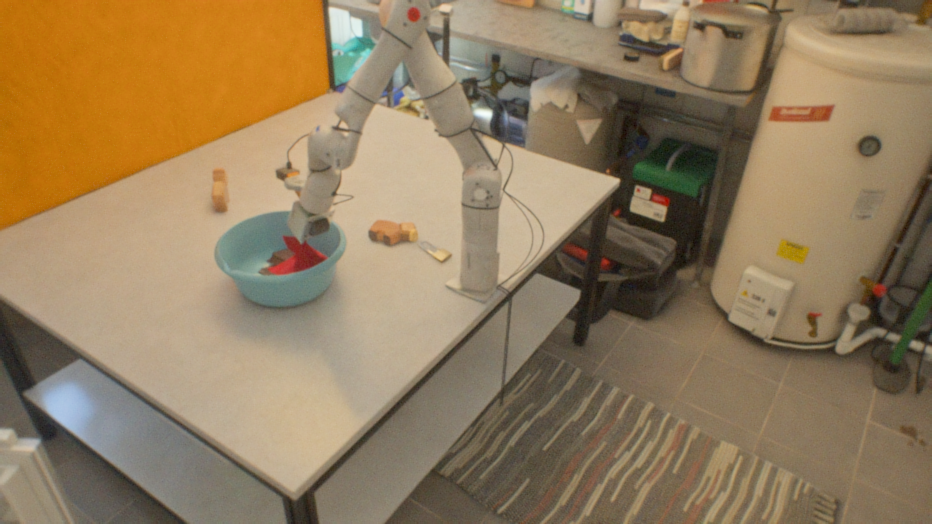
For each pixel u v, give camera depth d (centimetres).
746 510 208.5
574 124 294.2
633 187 304.1
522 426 233.0
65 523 132.9
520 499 208.7
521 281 188.9
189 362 150.9
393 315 166.6
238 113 248.8
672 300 294.7
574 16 315.4
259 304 168.4
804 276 250.2
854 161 222.6
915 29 230.3
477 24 304.1
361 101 139.2
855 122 216.4
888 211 233.7
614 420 236.6
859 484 218.6
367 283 176.9
